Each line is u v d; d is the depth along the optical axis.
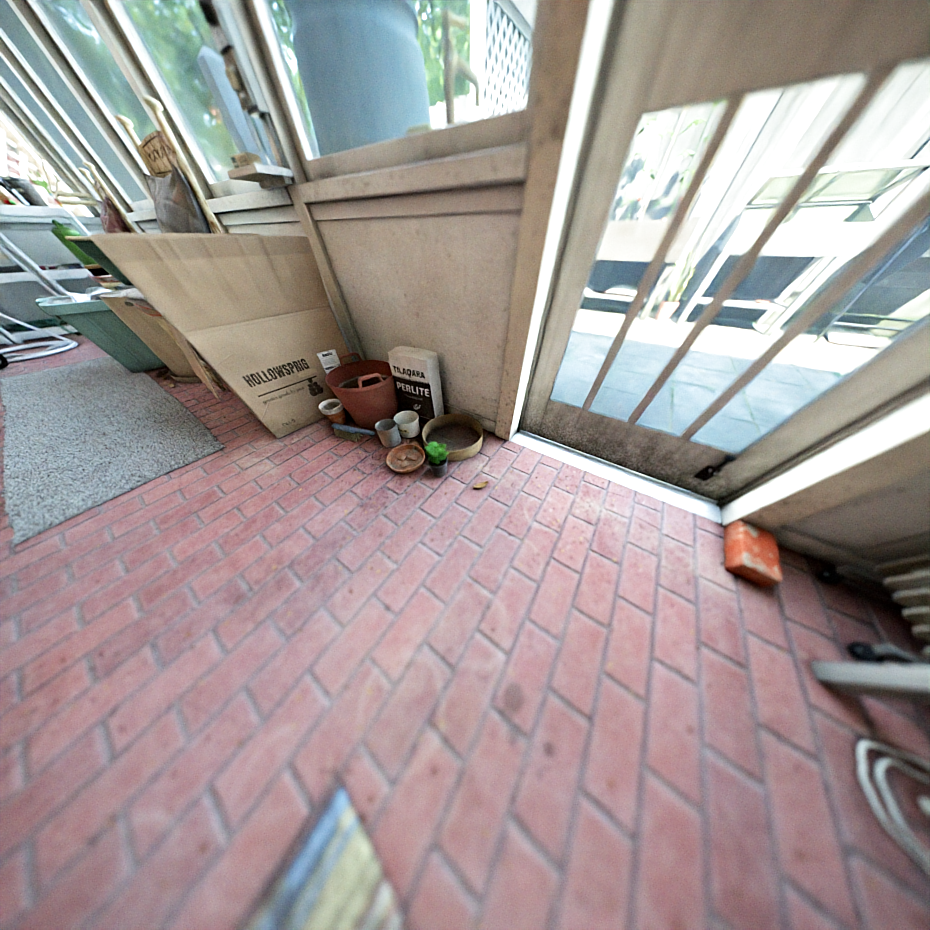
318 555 0.705
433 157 0.604
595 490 0.882
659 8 0.370
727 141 0.415
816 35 0.326
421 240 0.736
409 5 0.491
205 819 0.385
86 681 0.505
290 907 0.330
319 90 0.678
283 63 0.685
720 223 2.214
